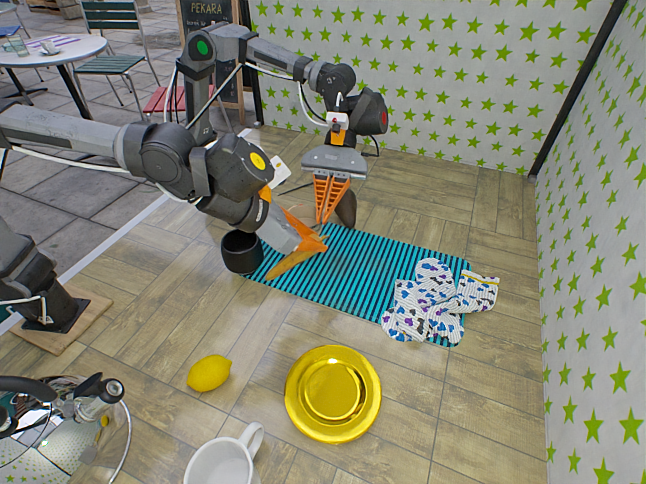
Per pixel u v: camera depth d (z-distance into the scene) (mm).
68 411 441
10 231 536
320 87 634
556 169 843
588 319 499
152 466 497
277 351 626
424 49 921
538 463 498
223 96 2760
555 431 499
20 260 553
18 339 646
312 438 509
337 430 519
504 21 817
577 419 454
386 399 564
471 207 925
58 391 456
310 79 631
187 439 522
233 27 672
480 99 947
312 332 654
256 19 1044
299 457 504
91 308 683
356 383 575
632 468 339
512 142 988
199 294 720
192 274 759
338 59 1027
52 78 3656
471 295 704
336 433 516
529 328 658
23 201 2106
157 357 618
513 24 814
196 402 562
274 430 531
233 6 2402
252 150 418
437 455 505
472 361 610
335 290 722
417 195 965
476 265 774
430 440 520
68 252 1789
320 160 648
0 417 396
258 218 474
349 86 630
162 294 720
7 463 391
